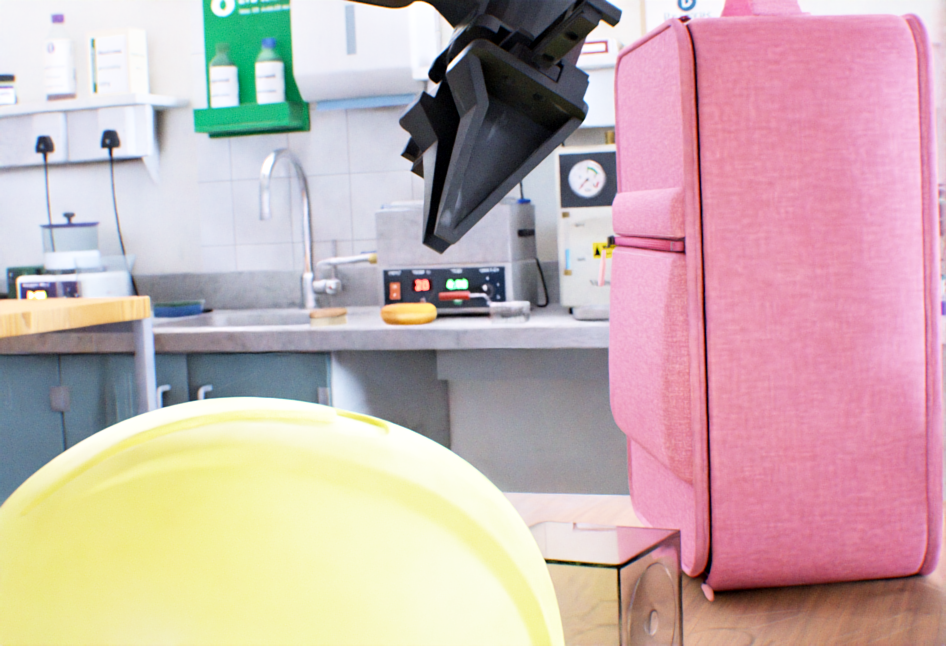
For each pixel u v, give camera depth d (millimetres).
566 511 1161
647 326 913
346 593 474
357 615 473
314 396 2721
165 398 2835
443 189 643
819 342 857
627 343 980
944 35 114
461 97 648
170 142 3463
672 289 862
